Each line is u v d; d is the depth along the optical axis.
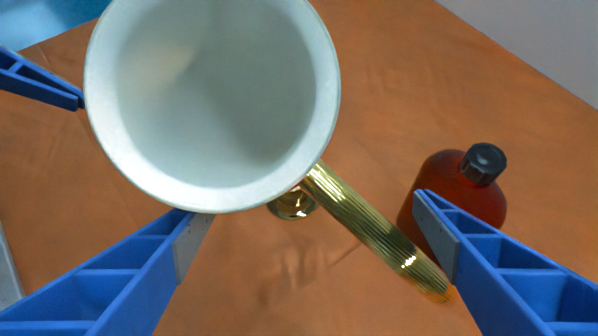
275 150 0.164
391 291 0.468
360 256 0.491
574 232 0.499
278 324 0.452
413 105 0.613
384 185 0.542
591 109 0.598
